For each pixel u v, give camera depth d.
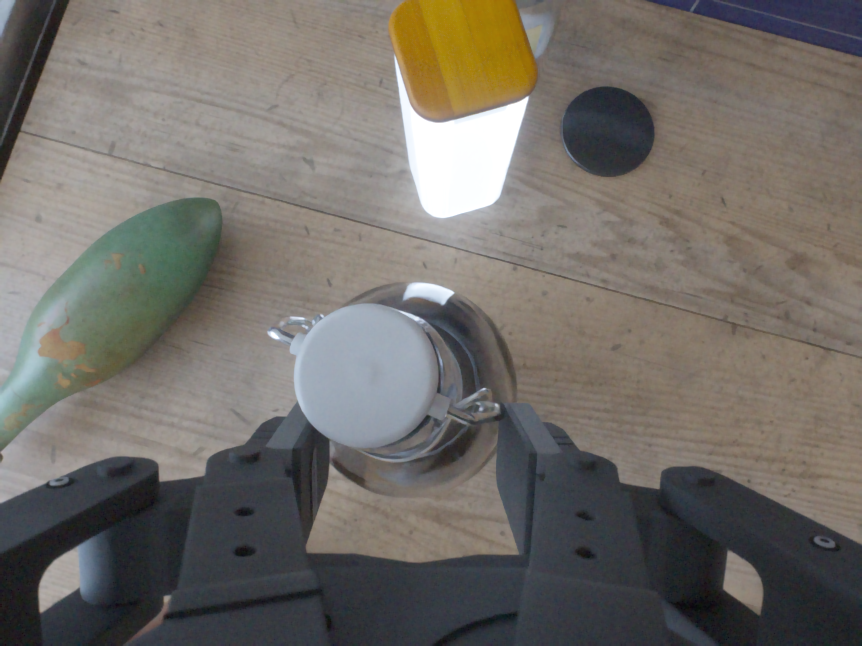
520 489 0.115
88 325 0.346
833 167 0.432
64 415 0.404
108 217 0.420
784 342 0.417
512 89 0.270
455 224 0.423
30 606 0.071
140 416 0.404
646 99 0.437
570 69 0.439
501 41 0.272
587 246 0.423
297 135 0.430
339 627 0.058
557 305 0.417
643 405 0.410
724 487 0.094
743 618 0.092
